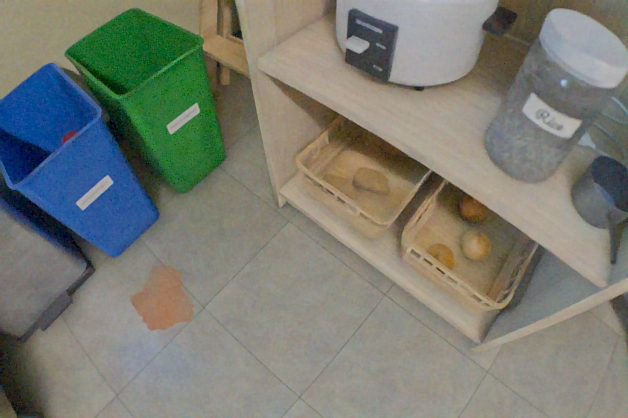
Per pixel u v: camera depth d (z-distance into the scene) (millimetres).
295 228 909
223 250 887
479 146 431
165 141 781
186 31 712
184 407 700
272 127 689
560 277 491
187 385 725
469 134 442
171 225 929
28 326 752
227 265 866
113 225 800
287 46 548
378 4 374
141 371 740
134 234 887
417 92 483
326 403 698
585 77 259
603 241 354
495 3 366
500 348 726
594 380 654
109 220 779
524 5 508
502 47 541
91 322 799
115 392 714
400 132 446
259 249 884
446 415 665
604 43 253
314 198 854
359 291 819
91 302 826
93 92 820
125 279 856
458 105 469
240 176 997
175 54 818
